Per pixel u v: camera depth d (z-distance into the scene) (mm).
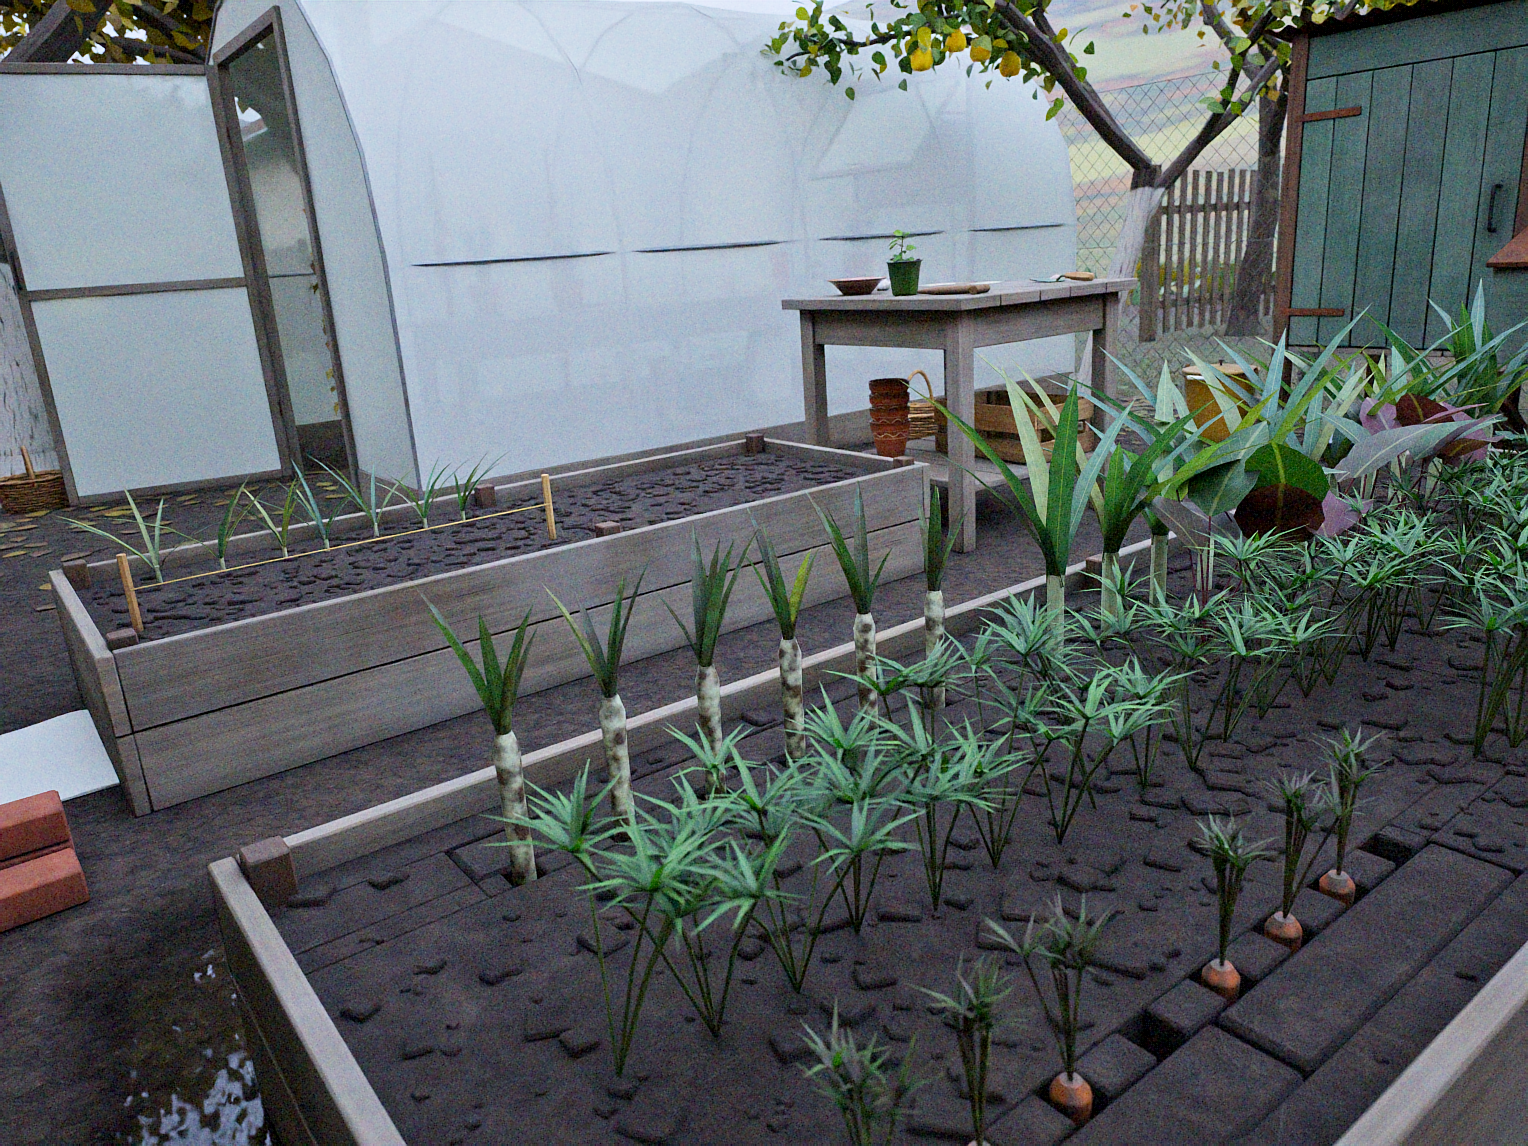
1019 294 3154
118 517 4612
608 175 4171
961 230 5304
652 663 2567
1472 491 1772
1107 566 1771
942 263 5275
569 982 1024
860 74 4873
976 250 5405
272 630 2064
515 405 4094
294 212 5642
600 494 3113
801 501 2801
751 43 4870
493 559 2516
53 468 5082
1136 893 1103
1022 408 1732
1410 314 3909
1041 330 3326
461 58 3997
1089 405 3579
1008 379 1758
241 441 5074
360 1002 1004
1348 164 3960
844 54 5187
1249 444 1678
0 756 2270
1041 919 1067
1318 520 1639
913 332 3257
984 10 4577
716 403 4641
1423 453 1876
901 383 3637
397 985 1036
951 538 1535
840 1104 708
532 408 4139
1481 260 3697
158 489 4950
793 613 1361
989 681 1649
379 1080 916
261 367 5044
